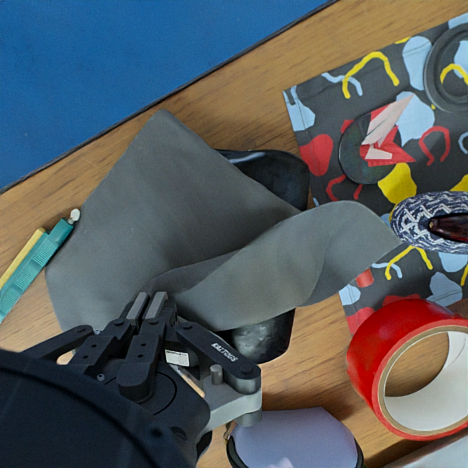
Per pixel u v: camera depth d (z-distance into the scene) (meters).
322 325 0.374
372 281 0.348
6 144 1.098
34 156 1.114
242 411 0.170
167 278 0.249
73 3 1.008
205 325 0.295
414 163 0.332
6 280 0.323
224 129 0.313
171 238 0.302
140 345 0.183
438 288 0.370
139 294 0.246
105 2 1.012
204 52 1.065
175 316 0.246
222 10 1.037
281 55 0.299
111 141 0.309
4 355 0.052
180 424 0.146
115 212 0.310
